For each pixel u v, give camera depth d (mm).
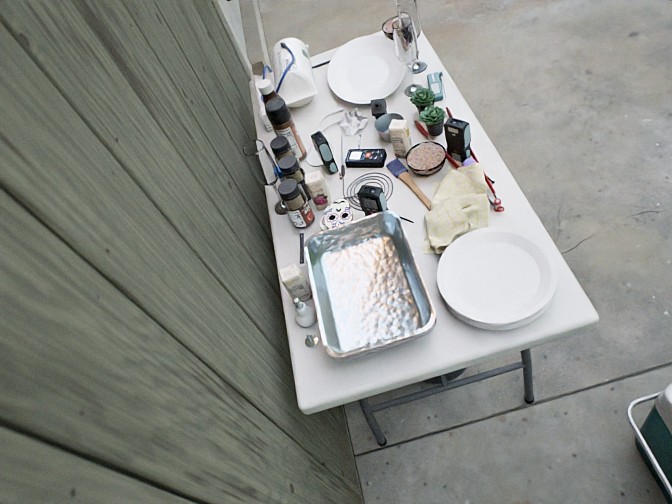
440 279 1034
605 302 1707
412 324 1023
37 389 416
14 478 366
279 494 882
